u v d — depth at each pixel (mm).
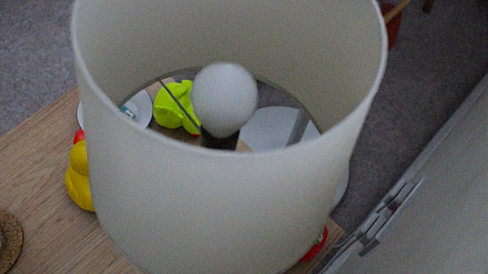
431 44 1583
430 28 1620
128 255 379
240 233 293
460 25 1645
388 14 1374
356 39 324
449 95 1481
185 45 441
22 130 652
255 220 281
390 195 765
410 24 1619
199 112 321
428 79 1504
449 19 1654
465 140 730
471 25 1652
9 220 582
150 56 429
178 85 641
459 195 421
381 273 470
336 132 235
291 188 261
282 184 253
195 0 383
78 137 582
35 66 1360
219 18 410
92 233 592
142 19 371
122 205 308
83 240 586
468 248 269
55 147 645
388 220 718
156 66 452
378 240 691
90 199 569
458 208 381
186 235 297
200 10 397
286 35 406
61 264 569
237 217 274
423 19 1639
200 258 324
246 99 316
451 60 1557
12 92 1309
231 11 401
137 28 376
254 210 270
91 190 405
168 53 442
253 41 436
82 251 579
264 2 381
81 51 294
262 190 252
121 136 239
